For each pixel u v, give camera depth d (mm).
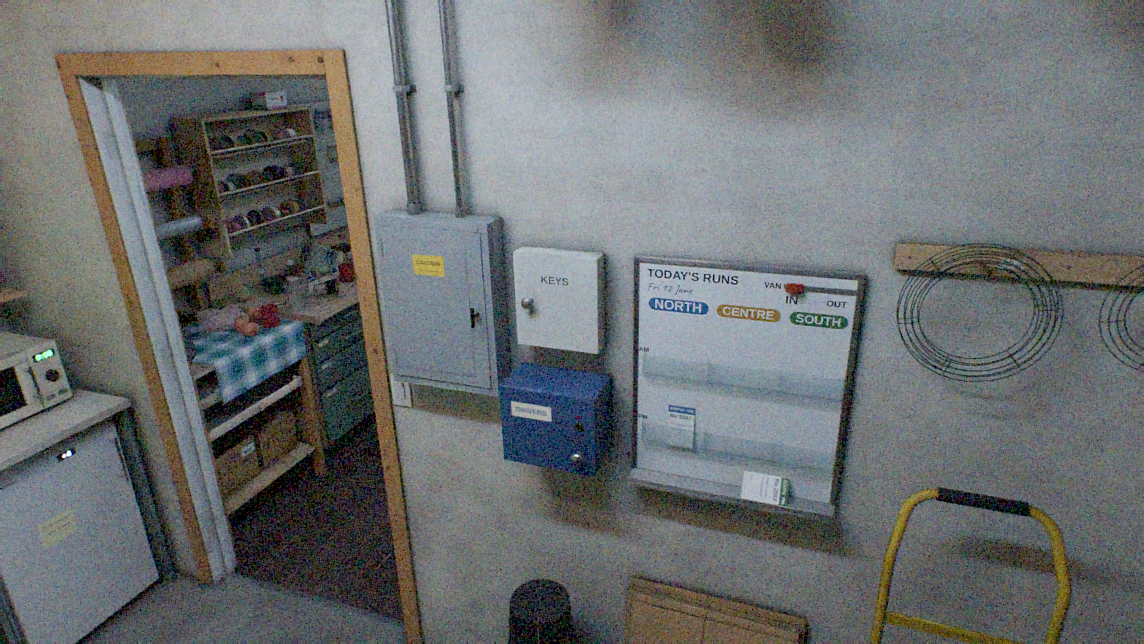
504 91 1792
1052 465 1644
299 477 3774
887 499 1816
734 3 1536
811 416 1794
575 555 2260
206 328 3348
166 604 2934
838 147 1564
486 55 1775
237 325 3309
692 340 1836
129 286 2533
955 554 1804
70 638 2696
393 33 1790
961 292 1580
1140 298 1467
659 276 1805
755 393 1826
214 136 3669
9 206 2628
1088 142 1404
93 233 2522
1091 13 1333
